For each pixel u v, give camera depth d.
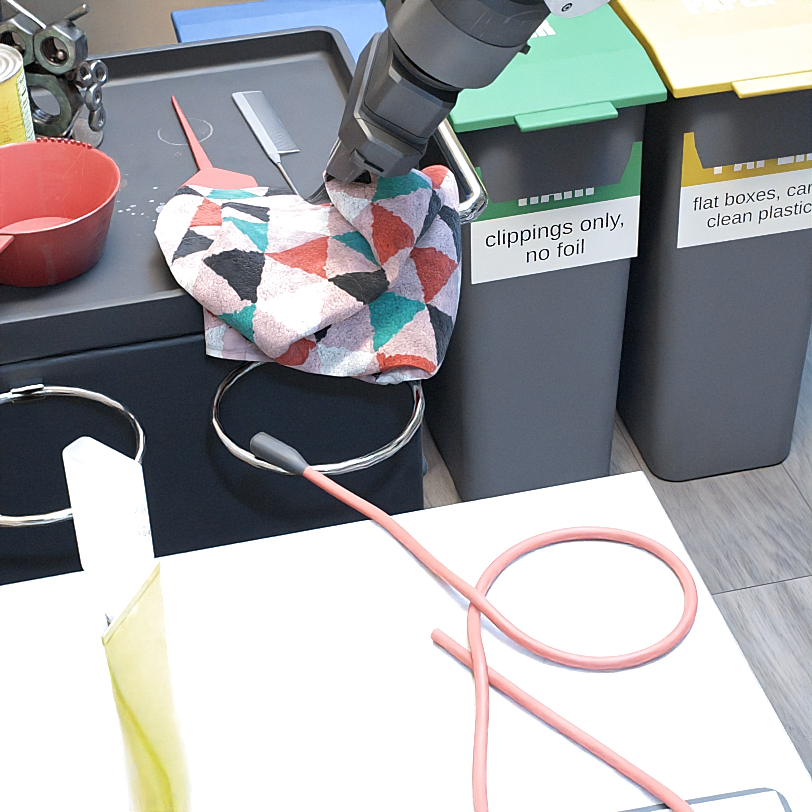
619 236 2.180
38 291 1.358
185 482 1.404
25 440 1.346
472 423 2.318
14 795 1.023
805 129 2.159
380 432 1.421
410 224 1.310
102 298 1.349
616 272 2.218
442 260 1.336
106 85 1.604
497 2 1.161
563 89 2.063
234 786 1.024
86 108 1.574
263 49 1.624
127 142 1.527
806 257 2.276
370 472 1.441
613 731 1.050
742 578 2.314
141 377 1.339
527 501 1.207
